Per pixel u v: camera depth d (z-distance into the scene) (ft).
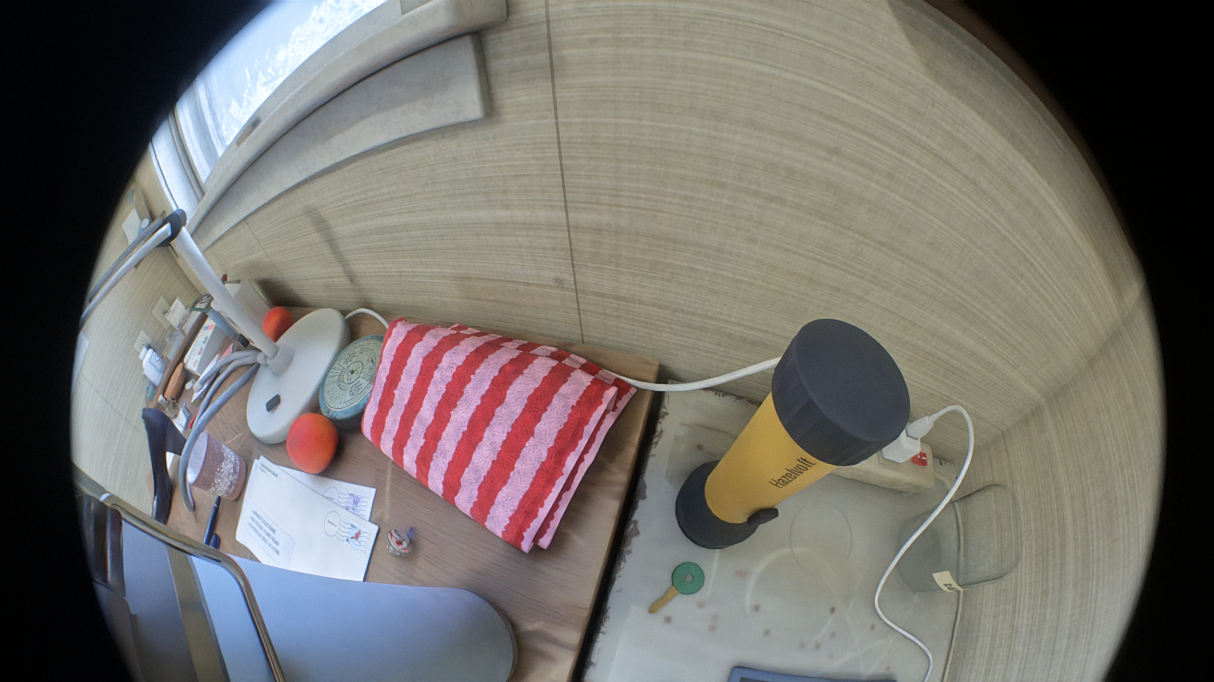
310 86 0.181
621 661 0.659
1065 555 0.244
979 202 0.251
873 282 0.536
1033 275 0.257
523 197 0.612
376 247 0.813
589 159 0.506
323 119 0.336
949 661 0.524
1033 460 0.476
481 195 0.617
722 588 0.734
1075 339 0.235
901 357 0.664
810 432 0.293
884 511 0.798
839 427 0.258
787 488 0.418
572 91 0.378
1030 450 0.497
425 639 0.312
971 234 0.314
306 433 0.682
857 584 0.710
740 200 0.506
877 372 0.284
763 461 0.410
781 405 0.320
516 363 0.744
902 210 0.373
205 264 0.370
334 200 0.627
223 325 1.033
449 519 0.744
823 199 0.437
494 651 0.475
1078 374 0.271
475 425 0.685
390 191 0.611
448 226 0.714
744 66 0.275
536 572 0.695
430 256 0.826
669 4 0.200
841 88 0.242
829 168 0.380
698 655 0.661
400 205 0.656
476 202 0.637
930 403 0.742
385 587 0.356
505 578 0.687
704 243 0.619
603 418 0.757
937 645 0.574
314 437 0.699
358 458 0.812
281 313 0.996
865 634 0.641
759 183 0.462
